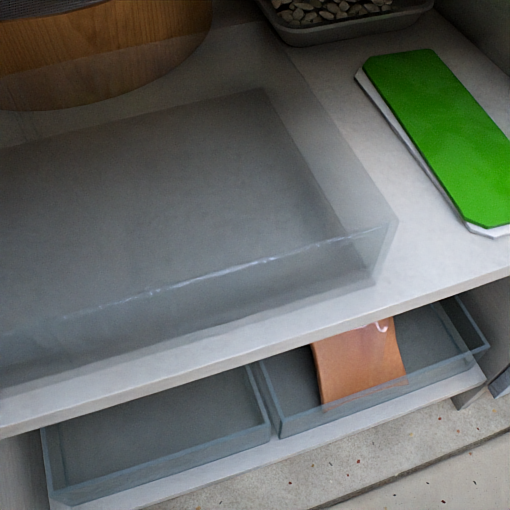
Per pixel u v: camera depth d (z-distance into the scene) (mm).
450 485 654
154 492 547
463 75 449
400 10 461
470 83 441
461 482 656
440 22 503
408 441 690
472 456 676
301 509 641
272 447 575
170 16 420
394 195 363
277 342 297
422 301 322
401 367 593
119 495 545
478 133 390
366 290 316
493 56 460
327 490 654
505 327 556
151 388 290
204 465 564
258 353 300
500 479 656
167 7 411
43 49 380
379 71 439
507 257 329
